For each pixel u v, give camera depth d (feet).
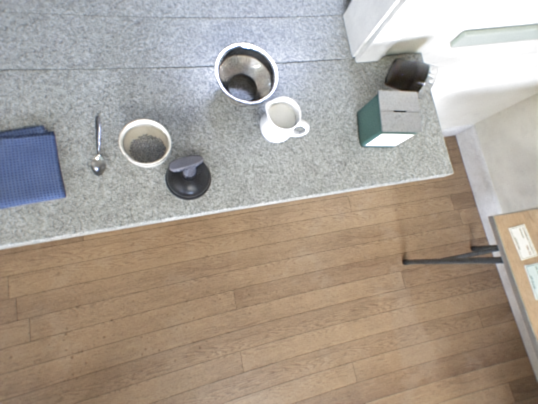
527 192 6.062
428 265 6.431
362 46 3.194
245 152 2.912
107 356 5.000
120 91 2.770
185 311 5.324
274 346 5.529
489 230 6.758
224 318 5.433
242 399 5.287
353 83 3.292
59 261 5.084
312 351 5.652
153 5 2.972
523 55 4.200
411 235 6.473
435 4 2.858
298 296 5.766
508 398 6.275
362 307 5.987
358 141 3.187
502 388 6.286
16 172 2.475
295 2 3.308
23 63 2.651
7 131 2.519
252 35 3.139
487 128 6.550
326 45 3.301
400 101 2.911
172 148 2.775
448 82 4.483
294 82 3.149
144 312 5.198
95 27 2.824
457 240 6.670
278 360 5.504
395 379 5.882
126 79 2.799
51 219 2.490
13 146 2.502
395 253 6.328
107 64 2.788
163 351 5.162
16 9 2.716
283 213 5.982
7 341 4.795
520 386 6.369
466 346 6.287
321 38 3.303
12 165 2.478
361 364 5.797
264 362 5.451
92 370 4.934
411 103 2.932
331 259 6.024
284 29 3.227
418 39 3.307
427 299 6.294
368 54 3.235
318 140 3.094
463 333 6.323
